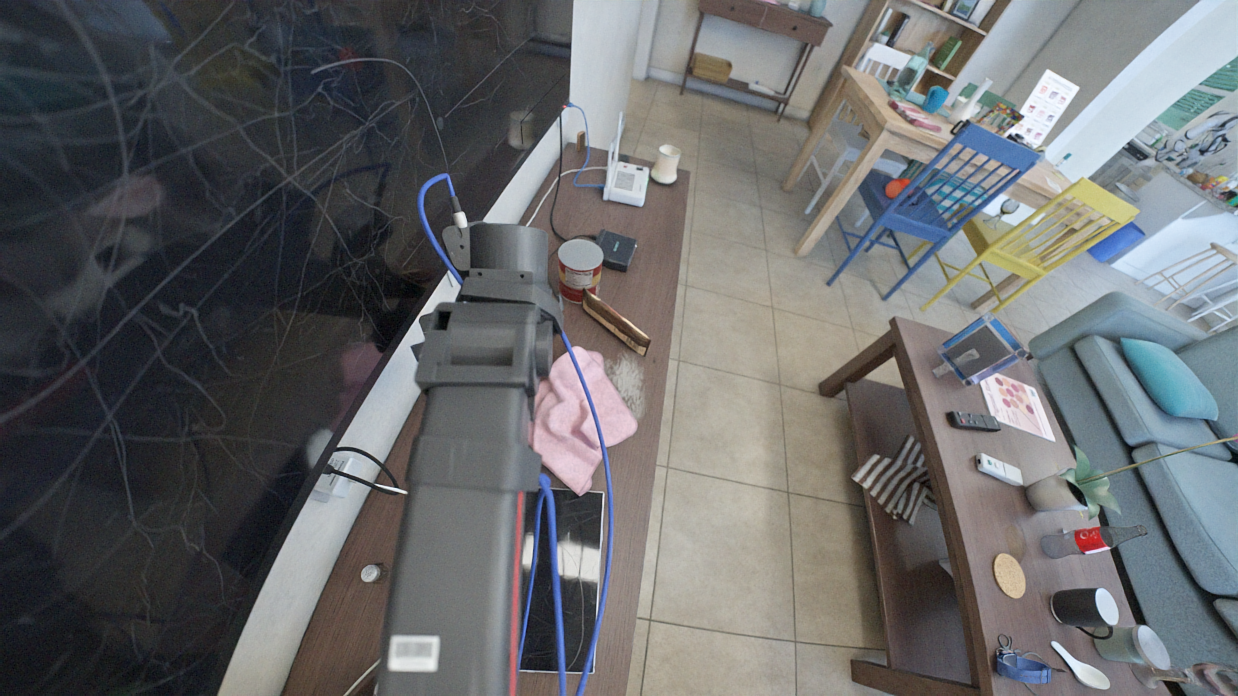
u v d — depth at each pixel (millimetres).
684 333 1466
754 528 1077
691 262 1724
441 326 198
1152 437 1052
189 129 117
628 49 1805
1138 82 1743
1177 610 860
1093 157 2183
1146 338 1294
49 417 87
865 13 2404
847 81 1706
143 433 123
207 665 157
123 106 91
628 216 940
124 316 109
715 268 1730
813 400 1387
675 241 913
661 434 1203
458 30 280
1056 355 1499
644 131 2452
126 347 112
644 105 2725
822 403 1386
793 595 985
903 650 816
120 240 102
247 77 134
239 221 153
